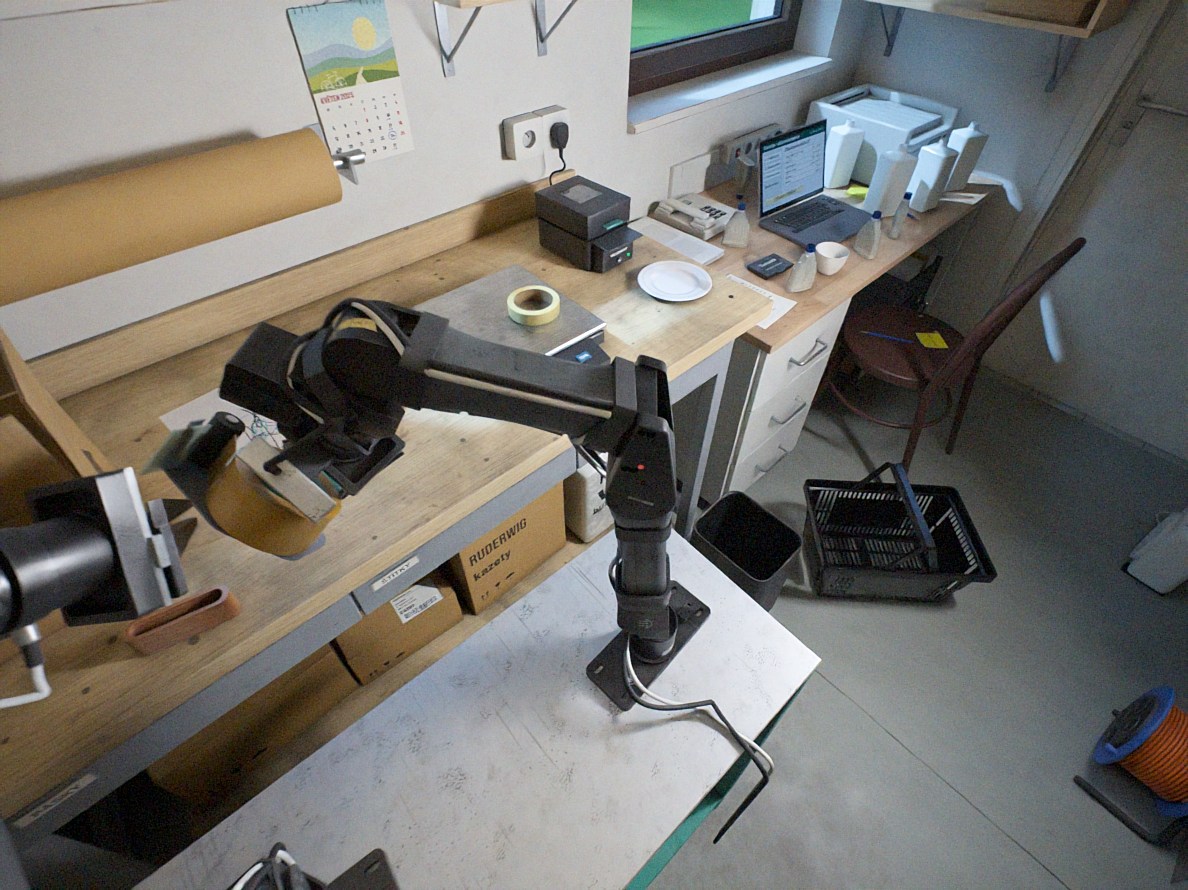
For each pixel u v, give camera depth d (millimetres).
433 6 1086
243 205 880
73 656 688
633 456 464
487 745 706
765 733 950
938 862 1282
